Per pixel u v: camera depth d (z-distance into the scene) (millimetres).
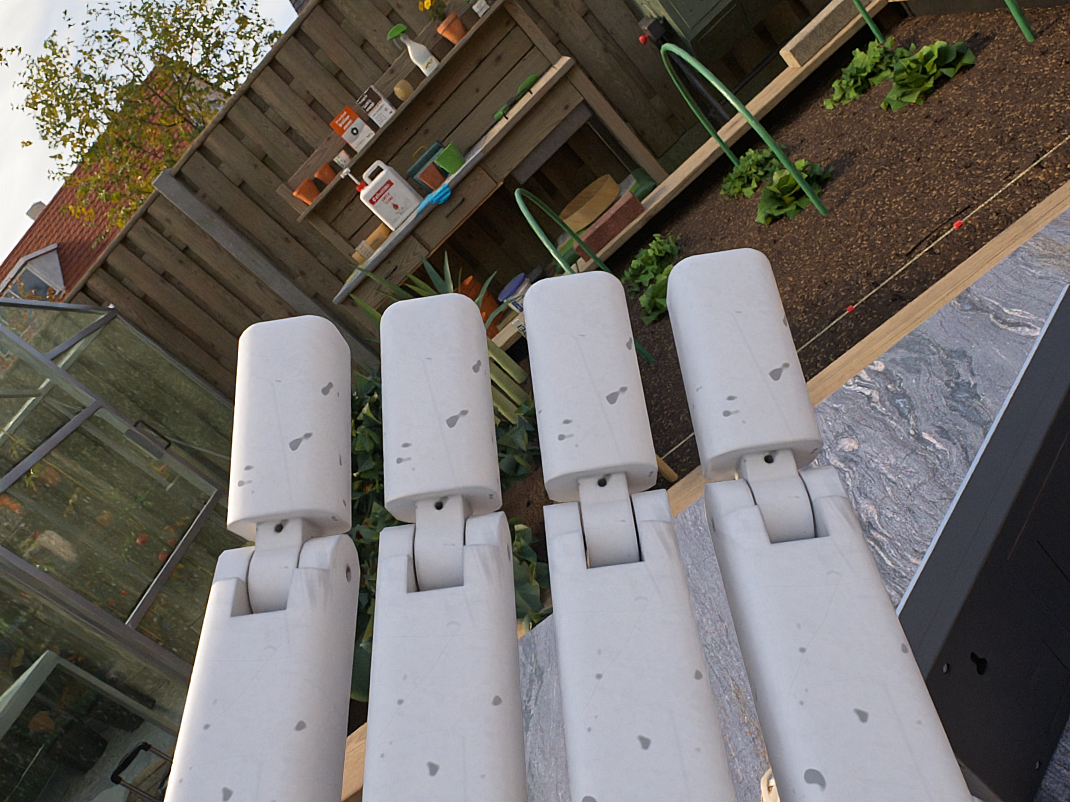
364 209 3661
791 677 71
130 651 2618
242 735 74
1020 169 992
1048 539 310
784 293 1223
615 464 88
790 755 68
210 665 80
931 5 1566
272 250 3807
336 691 83
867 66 1600
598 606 78
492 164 3051
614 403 91
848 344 1004
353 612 92
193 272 3842
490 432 95
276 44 3397
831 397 580
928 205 1093
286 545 91
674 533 84
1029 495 304
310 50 3446
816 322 1105
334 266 3869
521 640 663
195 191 3700
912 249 1051
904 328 814
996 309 515
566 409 92
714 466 92
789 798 69
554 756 529
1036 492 306
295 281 3897
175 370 4072
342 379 103
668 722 70
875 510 470
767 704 73
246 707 76
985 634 290
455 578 87
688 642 75
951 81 1311
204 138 3560
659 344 1451
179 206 3672
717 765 68
